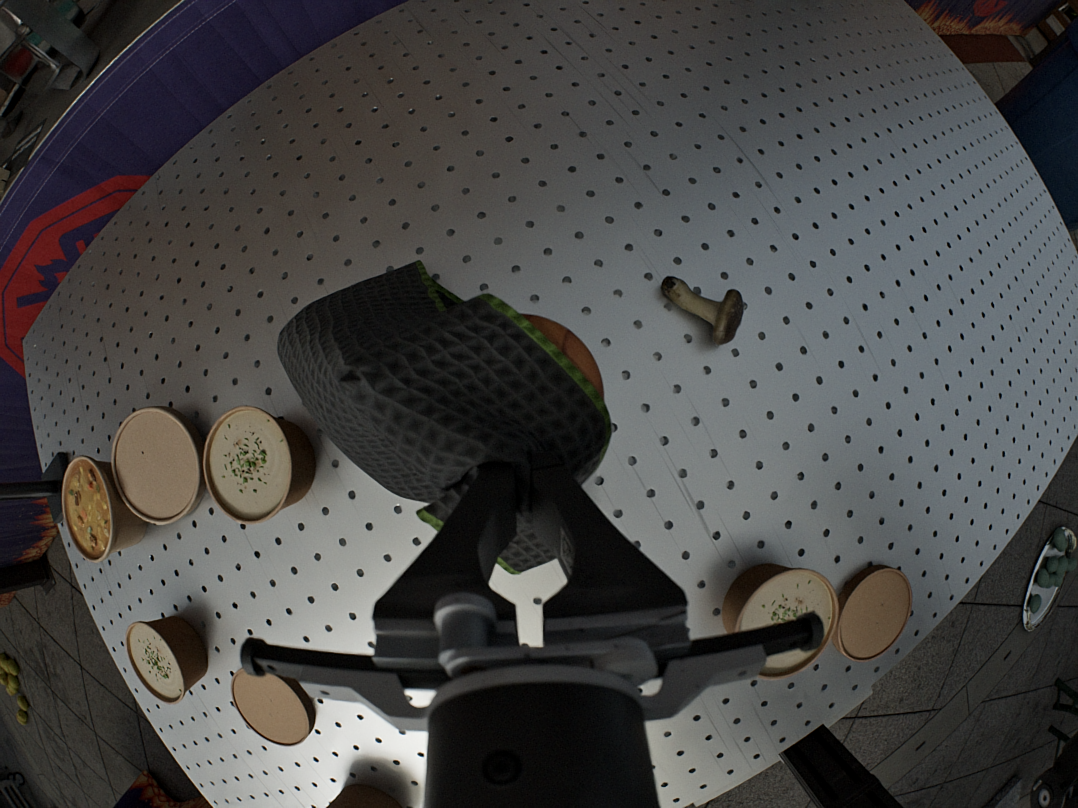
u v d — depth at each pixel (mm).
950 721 1021
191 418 328
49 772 1107
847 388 314
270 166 336
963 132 319
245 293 331
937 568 304
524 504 185
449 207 328
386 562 319
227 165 338
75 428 333
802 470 313
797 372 316
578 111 329
